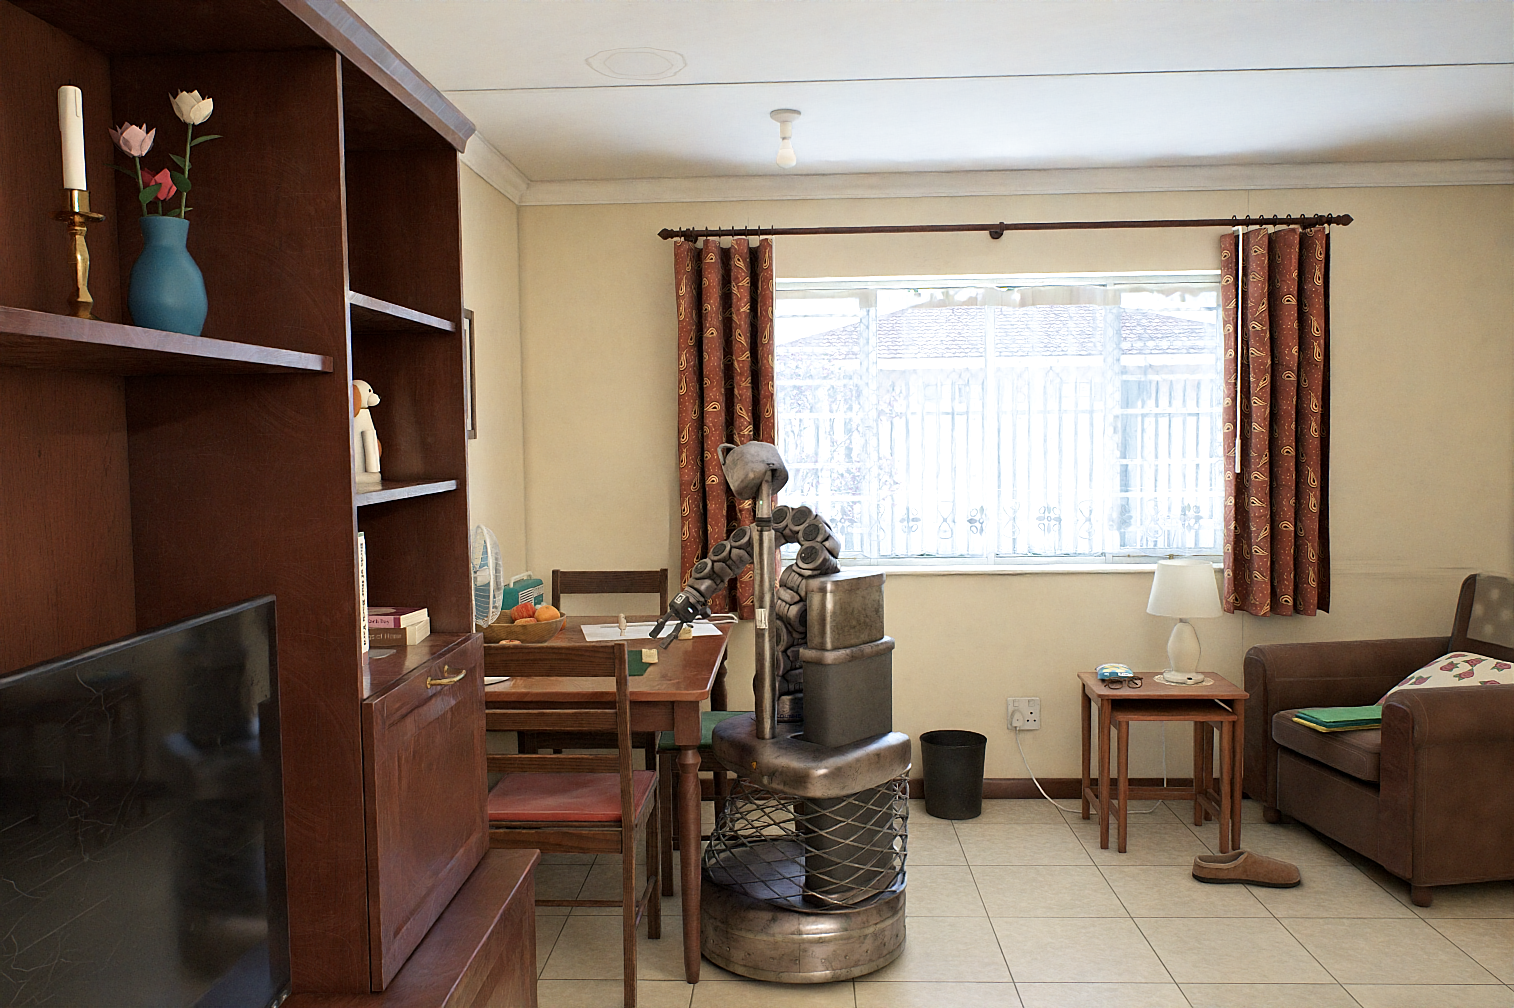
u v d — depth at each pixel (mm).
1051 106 3408
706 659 3295
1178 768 4420
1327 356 4197
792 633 3115
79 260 1304
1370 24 2738
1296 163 4195
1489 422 4289
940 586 4413
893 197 4327
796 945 2925
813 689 2942
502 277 4153
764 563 2949
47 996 1116
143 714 1285
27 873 1090
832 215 4340
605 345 4407
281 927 1618
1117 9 2618
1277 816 4115
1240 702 3828
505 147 3807
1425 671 3846
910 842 3989
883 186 4302
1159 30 2762
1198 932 3249
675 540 4445
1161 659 4396
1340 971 3006
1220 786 3841
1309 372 4115
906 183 4285
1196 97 3333
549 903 3078
